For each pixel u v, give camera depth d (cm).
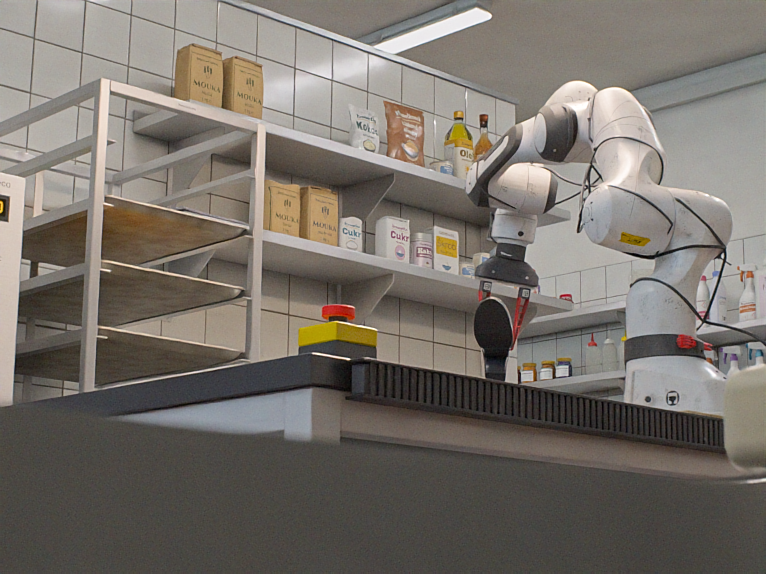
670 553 29.0
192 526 22.1
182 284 340.0
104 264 325.9
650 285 241.7
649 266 697.3
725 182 674.6
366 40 656.1
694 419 212.9
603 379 674.7
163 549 21.7
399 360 480.1
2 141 392.9
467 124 518.7
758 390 63.6
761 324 617.5
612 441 206.0
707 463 220.5
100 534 21.0
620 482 28.6
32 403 210.9
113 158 416.3
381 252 460.7
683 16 631.5
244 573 22.5
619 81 708.5
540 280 743.8
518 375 725.9
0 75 395.3
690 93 691.1
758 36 651.1
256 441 23.2
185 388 185.7
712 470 221.1
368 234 478.8
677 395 233.7
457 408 180.2
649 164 251.1
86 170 395.8
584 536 27.6
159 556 21.6
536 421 189.5
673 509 29.3
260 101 431.5
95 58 417.0
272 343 445.5
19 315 373.9
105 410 197.6
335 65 479.7
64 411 21.2
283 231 432.0
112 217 338.0
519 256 319.2
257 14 460.5
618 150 253.7
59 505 20.7
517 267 320.1
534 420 189.3
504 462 26.8
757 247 656.6
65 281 334.5
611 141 256.0
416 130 479.7
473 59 684.1
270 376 174.4
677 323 239.8
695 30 646.1
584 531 27.6
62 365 358.2
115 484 21.4
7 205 308.1
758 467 63.7
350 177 462.4
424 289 471.5
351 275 454.0
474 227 513.2
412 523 24.9
